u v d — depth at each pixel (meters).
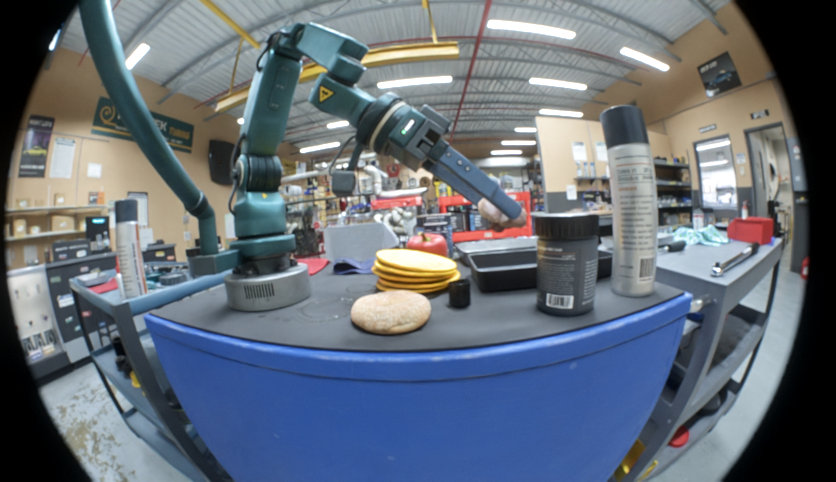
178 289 0.392
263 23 2.358
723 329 0.305
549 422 0.185
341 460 0.211
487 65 4.386
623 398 0.176
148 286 0.406
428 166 0.287
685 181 2.506
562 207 3.258
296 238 2.647
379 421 0.200
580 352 0.176
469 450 0.195
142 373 0.230
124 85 0.072
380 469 0.208
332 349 0.205
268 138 0.332
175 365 0.230
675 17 1.114
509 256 0.440
